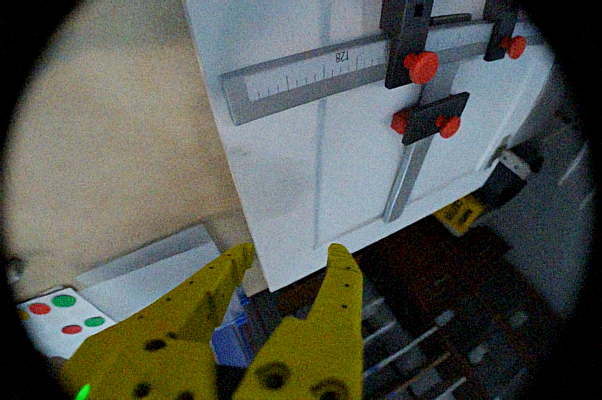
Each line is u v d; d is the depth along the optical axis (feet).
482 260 6.513
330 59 0.404
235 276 0.345
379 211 0.985
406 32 0.405
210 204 0.631
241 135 0.462
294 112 0.479
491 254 6.606
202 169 0.550
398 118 0.615
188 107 0.444
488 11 0.497
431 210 1.219
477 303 6.161
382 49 0.432
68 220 0.476
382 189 0.873
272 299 7.639
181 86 0.414
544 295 6.353
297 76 0.401
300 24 0.370
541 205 5.804
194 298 0.262
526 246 6.541
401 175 0.802
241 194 0.566
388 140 0.695
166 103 0.421
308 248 0.901
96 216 0.503
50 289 0.567
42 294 0.563
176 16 0.339
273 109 0.424
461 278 6.312
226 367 0.168
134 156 0.458
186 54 0.383
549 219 5.703
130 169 0.472
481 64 0.643
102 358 0.166
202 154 0.524
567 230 5.309
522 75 0.781
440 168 0.971
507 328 5.690
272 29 0.358
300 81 0.409
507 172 5.023
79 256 0.549
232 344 1.187
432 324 5.920
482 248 6.747
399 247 6.888
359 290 0.271
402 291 6.322
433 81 0.557
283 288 6.293
